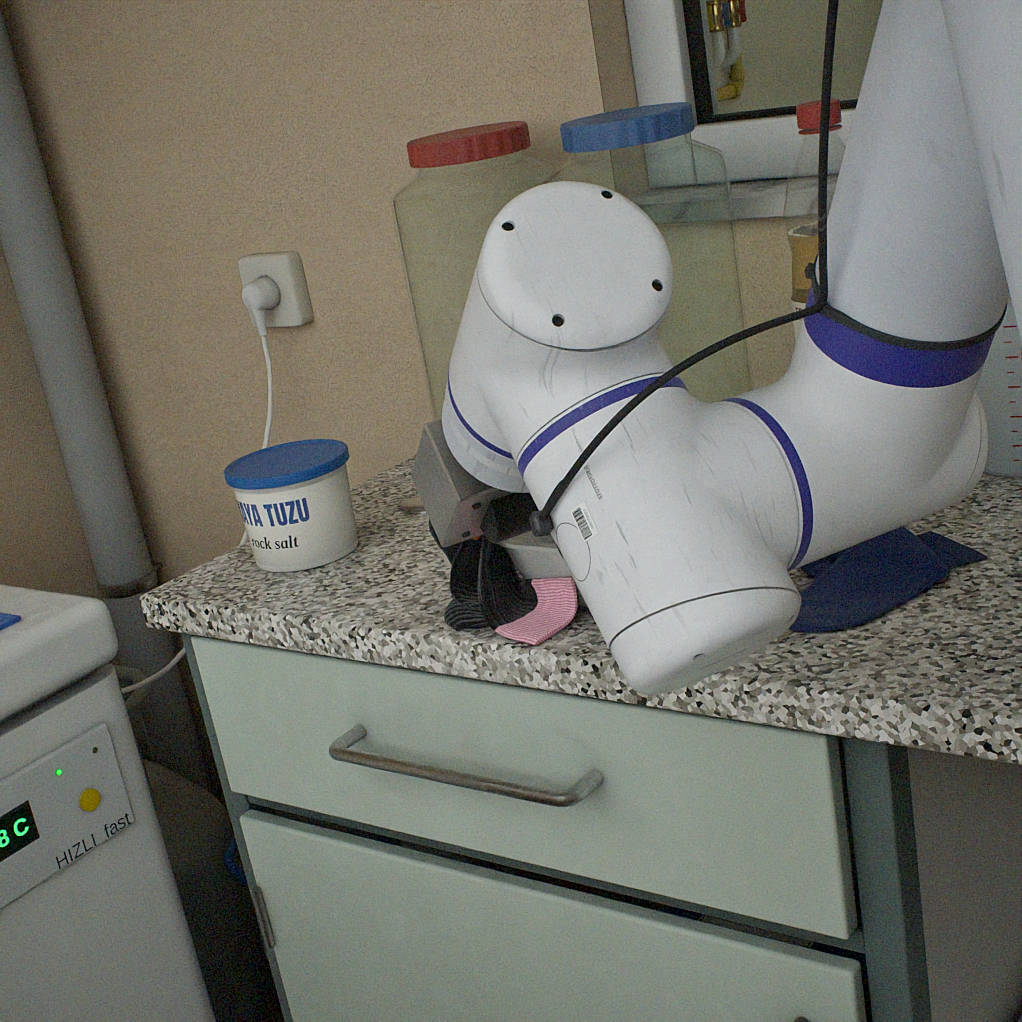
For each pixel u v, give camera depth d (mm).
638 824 1046
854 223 738
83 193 1927
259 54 1671
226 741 1292
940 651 928
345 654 1145
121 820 1349
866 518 820
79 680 1335
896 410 785
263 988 1986
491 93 1514
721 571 748
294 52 1641
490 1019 1226
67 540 2073
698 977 1069
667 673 758
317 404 1825
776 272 1407
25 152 1863
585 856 1089
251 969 1956
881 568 1033
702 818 1010
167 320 1925
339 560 1272
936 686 886
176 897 1420
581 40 1434
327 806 1244
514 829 1122
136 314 1956
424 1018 1278
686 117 1284
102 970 1352
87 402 1965
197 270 1859
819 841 960
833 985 999
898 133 694
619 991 1123
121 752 1350
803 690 913
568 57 1449
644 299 760
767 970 1028
